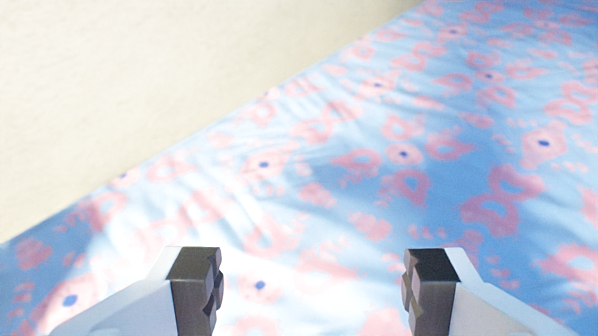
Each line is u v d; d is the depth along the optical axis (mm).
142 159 588
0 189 466
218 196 418
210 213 401
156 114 576
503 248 352
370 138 478
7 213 482
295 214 394
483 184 411
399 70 596
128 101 537
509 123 485
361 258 351
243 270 349
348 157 454
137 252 369
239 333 306
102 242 380
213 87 631
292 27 705
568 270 332
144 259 363
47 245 381
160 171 453
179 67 573
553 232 362
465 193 403
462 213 384
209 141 490
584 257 341
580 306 309
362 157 453
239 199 413
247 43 646
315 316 313
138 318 92
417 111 514
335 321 310
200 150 477
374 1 850
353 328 305
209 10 572
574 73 563
